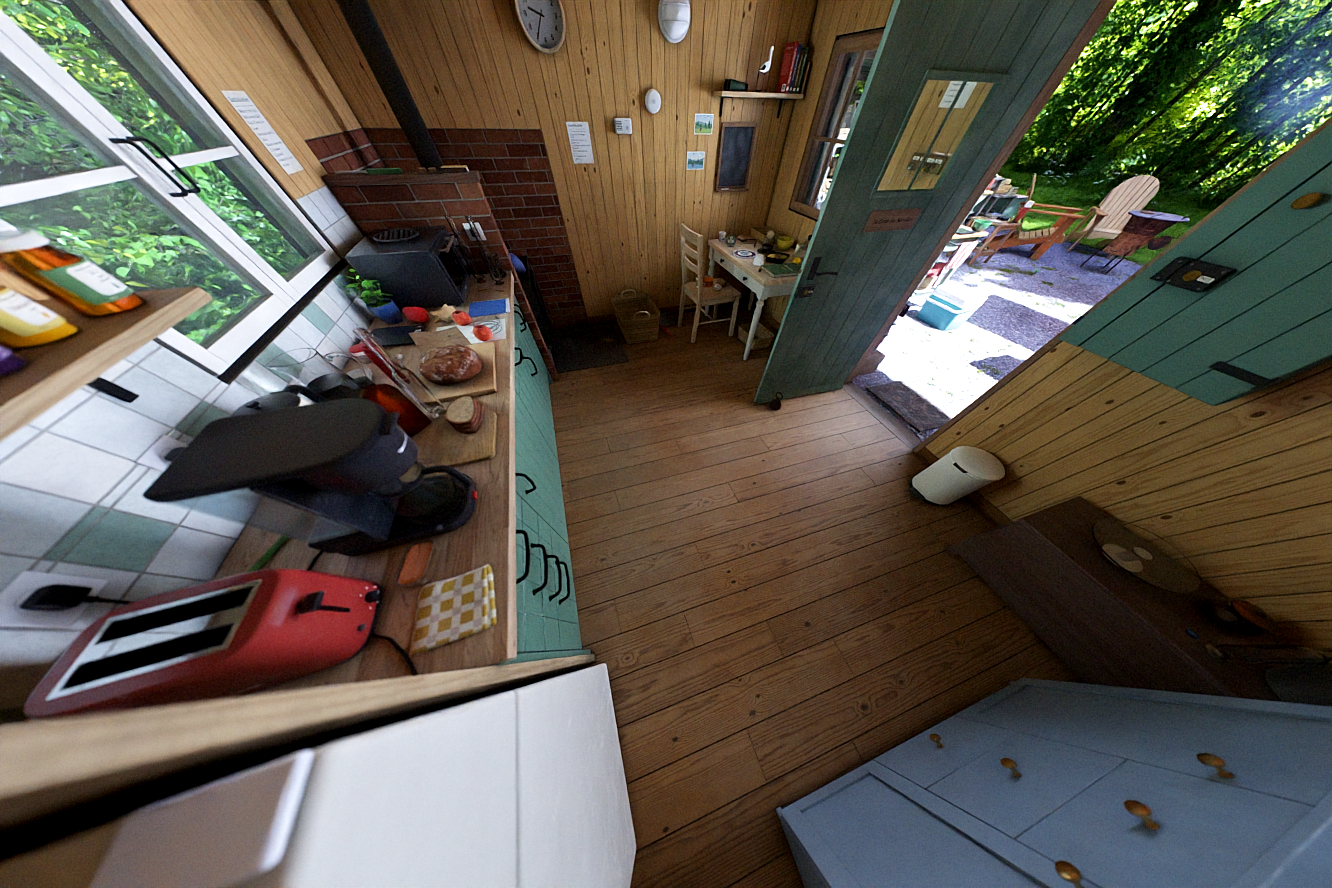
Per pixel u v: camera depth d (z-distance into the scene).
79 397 0.531
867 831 0.770
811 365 2.160
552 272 2.633
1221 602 0.997
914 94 1.067
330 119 1.460
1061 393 1.331
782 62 2.008
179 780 0.284
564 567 1.244
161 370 0.643
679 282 3.055
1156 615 1.012
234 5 1.092
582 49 1.741
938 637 1.340
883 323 2.004
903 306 1.992
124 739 0.169
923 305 3.281
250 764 0.366
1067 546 1.166
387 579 0.633
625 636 1.320
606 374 2.570
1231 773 0.581
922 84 1.045
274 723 0.232
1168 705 0.809
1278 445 0.927
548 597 0.957
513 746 0.445
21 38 0.585
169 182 0.756
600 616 1.369
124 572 0.527
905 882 0.617
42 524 0.466
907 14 0.907
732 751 1.092
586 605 1.398
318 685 0.518
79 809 0.240
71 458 0.507
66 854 0.189
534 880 0.408
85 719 0.160
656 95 1.951
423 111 1.747
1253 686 0.890
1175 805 0.566
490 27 1.597
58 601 0.447
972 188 1.408
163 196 0.738
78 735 0.157
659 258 2.807
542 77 1.779
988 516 1.733
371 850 0.230
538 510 1.110
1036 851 0.578
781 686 1.217
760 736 1.119
